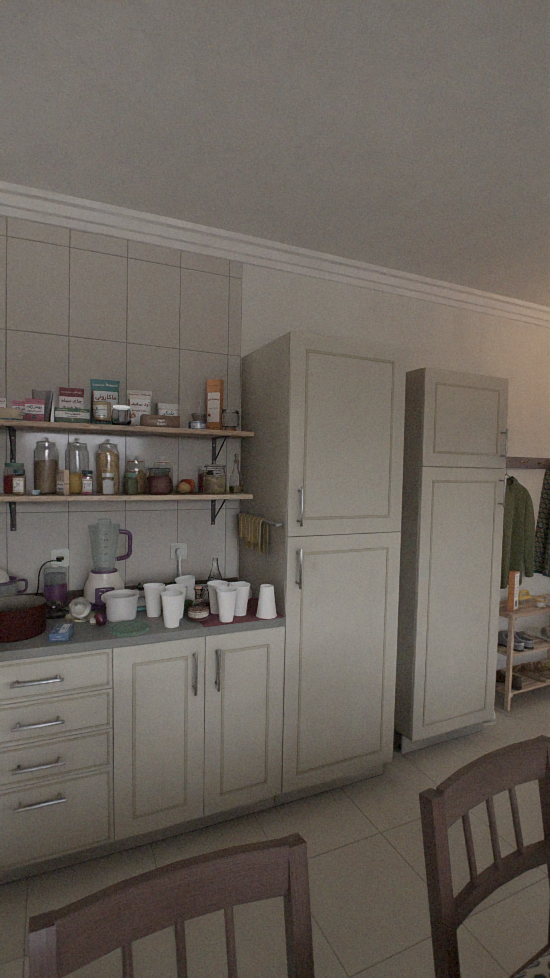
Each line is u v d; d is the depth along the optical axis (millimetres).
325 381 2072
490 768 1042
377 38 1275
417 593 2476
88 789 1749
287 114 1572
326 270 2661
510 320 3332
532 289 3054
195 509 2472
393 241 2457
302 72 1397
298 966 773
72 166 1869
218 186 1998
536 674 3305
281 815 2111
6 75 1415
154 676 1830
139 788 1827
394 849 1926
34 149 1765
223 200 2105
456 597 2585
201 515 2484
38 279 2117
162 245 2312
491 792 1047
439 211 2155
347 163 1826
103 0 1176
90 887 1716
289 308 2629
